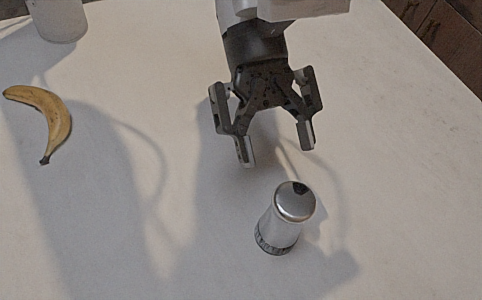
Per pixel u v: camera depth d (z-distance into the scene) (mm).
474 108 726
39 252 500
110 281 490
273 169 606
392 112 698
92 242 514
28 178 554
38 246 504
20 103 623
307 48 767
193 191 571
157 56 711
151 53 714
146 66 695
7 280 478
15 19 724
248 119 434
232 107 665
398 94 724
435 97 730
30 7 642
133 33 737
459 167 647
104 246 513
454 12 996
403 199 602
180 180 578
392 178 621
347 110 689
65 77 662
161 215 545
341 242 552
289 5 328
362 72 746
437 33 1062
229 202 567
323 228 561
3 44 687
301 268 525
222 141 624
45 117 613
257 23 414
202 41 746
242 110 439
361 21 831
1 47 683
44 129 601
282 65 455
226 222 550
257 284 508
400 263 544
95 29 732
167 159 595
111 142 601
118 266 501
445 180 629
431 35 1081
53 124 574
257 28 416
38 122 607
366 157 638
